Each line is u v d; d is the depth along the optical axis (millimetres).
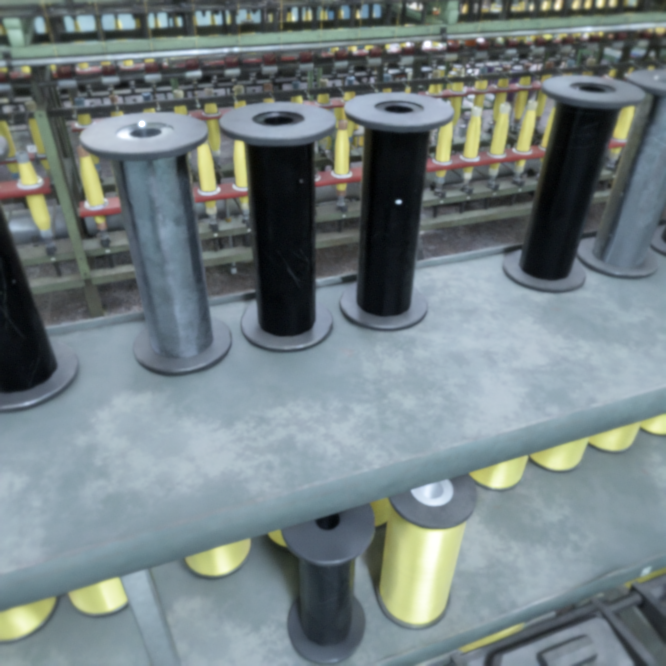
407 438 413
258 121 409
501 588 642
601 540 692
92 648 585
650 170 538
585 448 807
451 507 510
